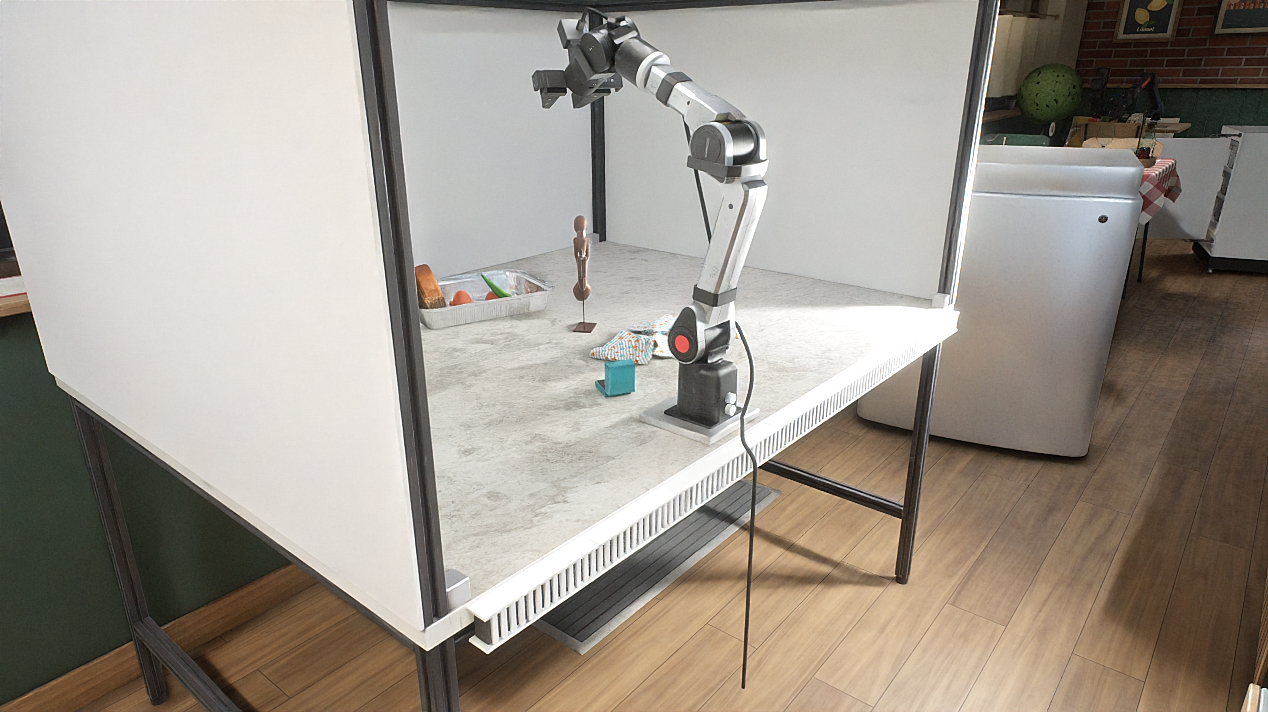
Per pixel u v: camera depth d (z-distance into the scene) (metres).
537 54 2.152
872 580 2.101
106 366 1.227
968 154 1.705
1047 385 2.611
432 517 0.771
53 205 1.177
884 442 2.851
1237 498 2.492
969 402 2.725
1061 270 2.486
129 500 1.702
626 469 1.103
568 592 0.918
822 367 1.463
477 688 1.748
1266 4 6.322
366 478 0.779
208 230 0.859
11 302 1.453
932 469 2.664
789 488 2.549
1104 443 2.841
